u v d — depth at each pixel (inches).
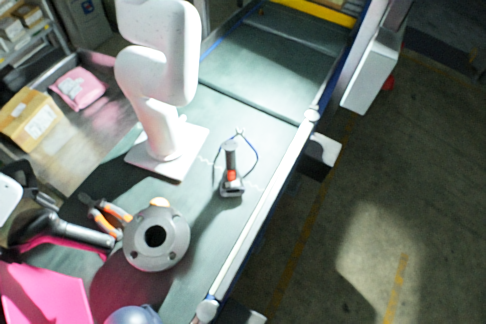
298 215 59.97
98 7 80.71
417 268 54.60
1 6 53.09
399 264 54.98
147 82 19.02
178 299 22.23
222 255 24.43
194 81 20.29
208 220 26.12
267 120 33.34
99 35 86.24
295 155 26.27
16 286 13.43
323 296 51.17
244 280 52.13
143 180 28.01
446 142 74.21
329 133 73.07
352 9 50.21
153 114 22.94
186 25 16.38
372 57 23.65
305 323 48.42
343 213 60.79
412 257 55.89
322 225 59.02
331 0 45.23
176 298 22.26
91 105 42.36
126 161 28.93
